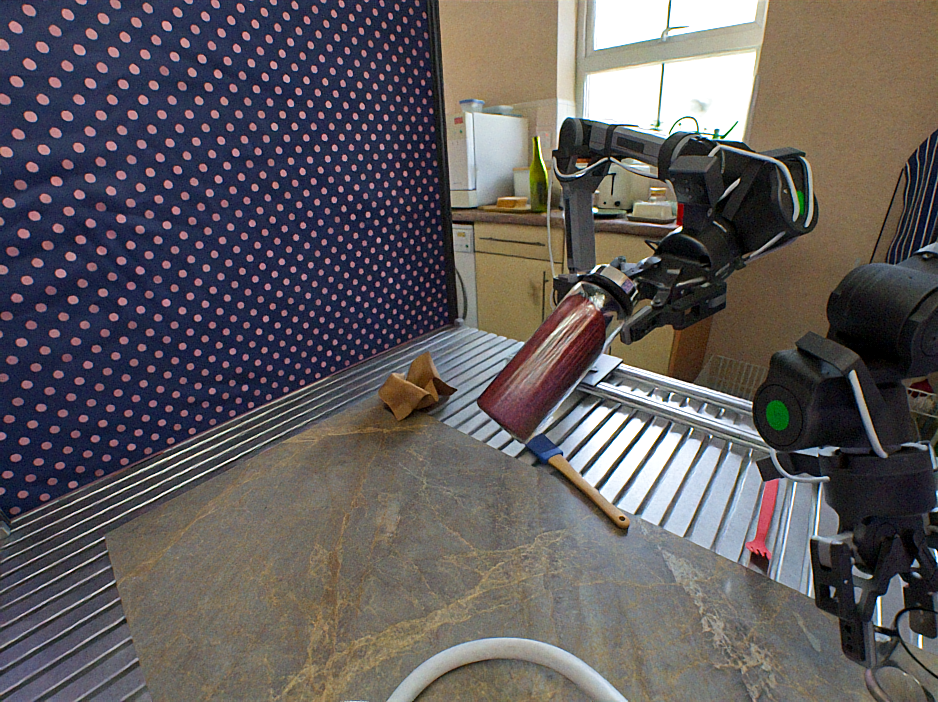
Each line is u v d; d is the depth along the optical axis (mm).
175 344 610
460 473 570
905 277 238
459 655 331
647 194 1721
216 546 460
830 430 263
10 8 369
